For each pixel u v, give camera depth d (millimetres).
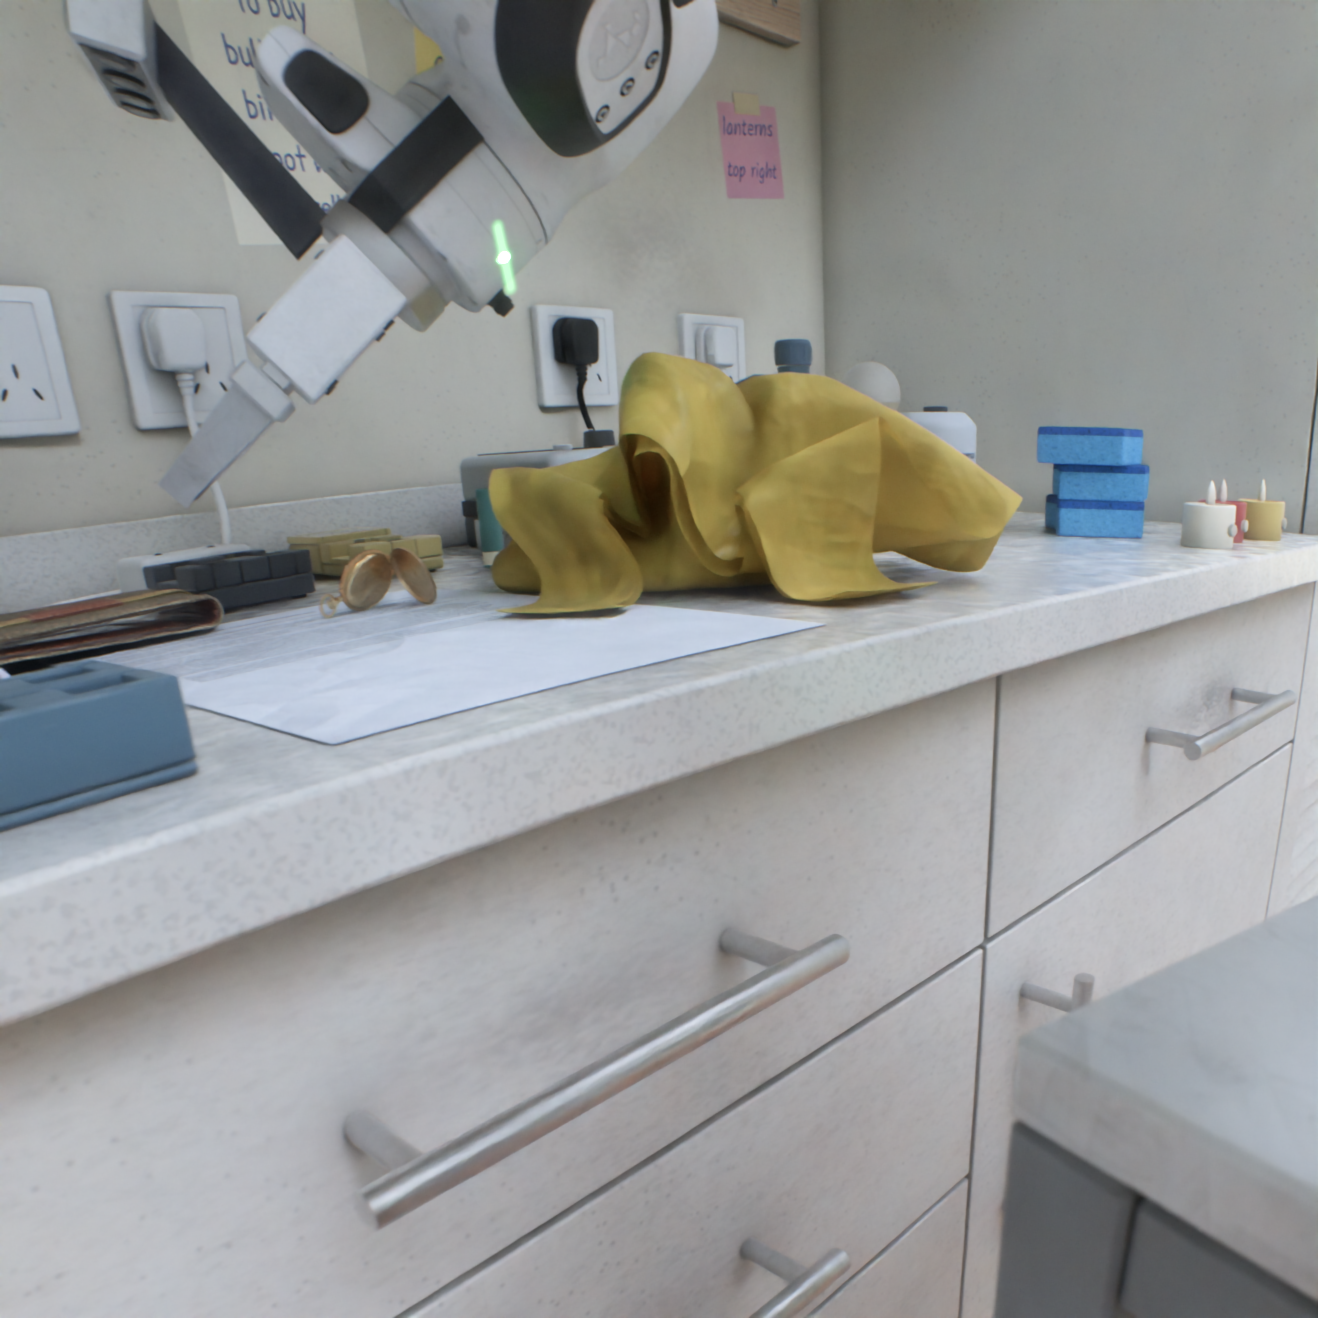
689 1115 431
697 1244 460
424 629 449
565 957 358
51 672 271
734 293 998
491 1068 346
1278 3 738
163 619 525
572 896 353
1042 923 635
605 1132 396
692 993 412
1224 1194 140
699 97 894
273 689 351
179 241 630
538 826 304
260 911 245
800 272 1054
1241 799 876
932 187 968
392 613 501
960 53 899
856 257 1049
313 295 411
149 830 224
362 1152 315
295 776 256
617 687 330
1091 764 629
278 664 394
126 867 217
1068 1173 165
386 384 769
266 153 408
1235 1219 140
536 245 463
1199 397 895
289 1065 288
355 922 293
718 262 971
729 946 414
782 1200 501
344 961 294
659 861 379
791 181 1006
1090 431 748
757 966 438
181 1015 260
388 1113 319
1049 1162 168
